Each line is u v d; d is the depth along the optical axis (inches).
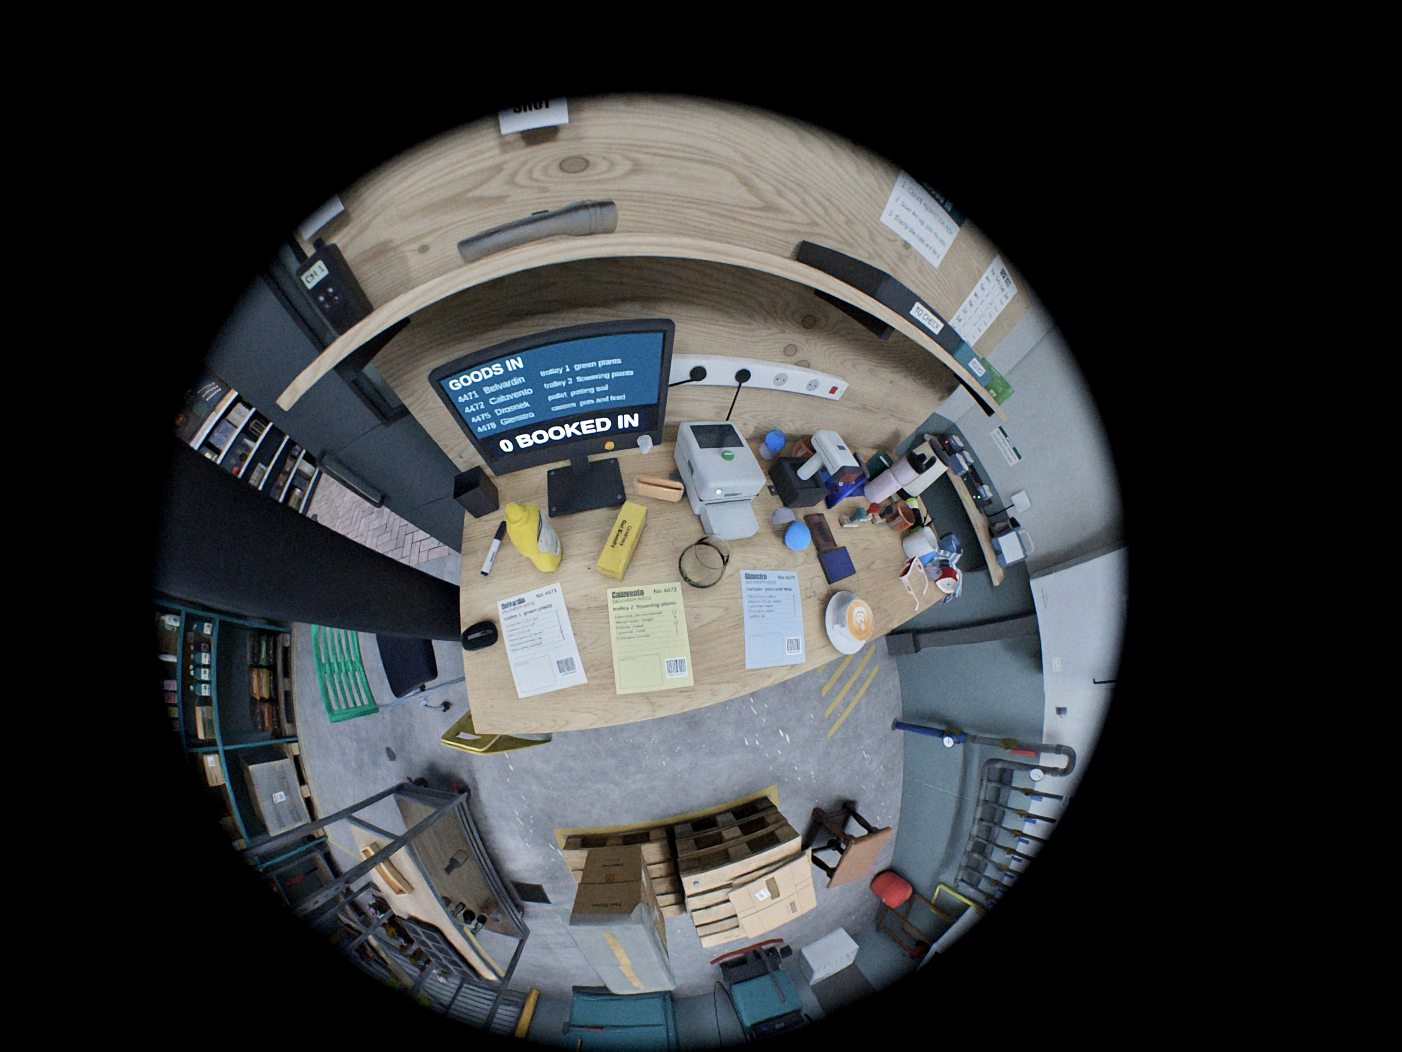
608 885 23.02
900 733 42.80
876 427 21.68
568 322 10.62
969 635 25.94
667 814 40.68
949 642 31.33
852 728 45.01
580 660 17.86
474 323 8.67
